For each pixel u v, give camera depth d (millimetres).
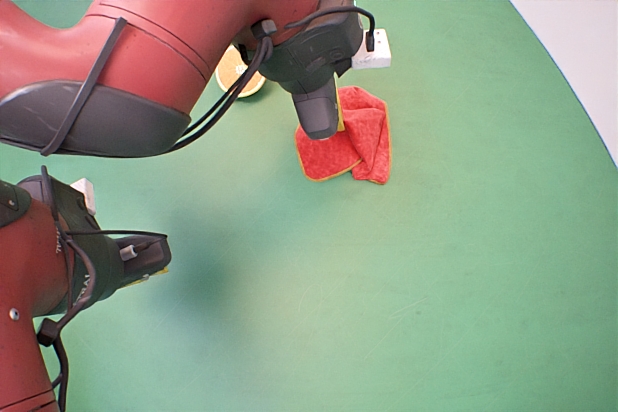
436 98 519
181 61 171
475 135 503
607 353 421
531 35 537
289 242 488
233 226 497
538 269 457
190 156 523
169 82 172
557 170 484
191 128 245
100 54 144
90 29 149
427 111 515
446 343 447
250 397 449
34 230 182
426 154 502
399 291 466
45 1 627
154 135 182
